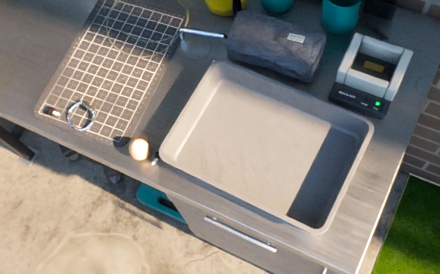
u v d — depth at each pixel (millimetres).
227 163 994
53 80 1116
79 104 1073
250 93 1050
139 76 1096
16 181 1981
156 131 1042
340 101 1004
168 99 1069
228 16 1138
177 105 1061
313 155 981
